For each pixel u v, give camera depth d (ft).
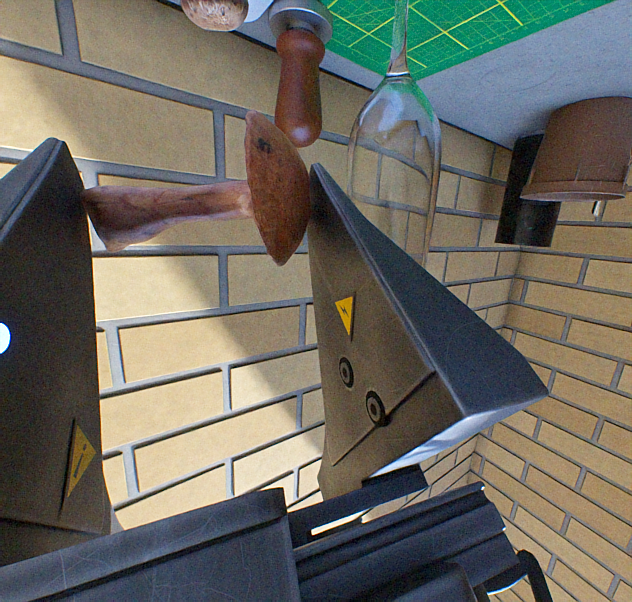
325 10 0.836
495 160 2.099
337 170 1.367
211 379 1.258
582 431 2.486
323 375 0.325
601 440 2.394
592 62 1.035
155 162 0.958
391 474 0.286
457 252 2.108
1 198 0.171
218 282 1.173
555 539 2.746
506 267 2.615
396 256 0.221
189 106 0.977
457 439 0.220
